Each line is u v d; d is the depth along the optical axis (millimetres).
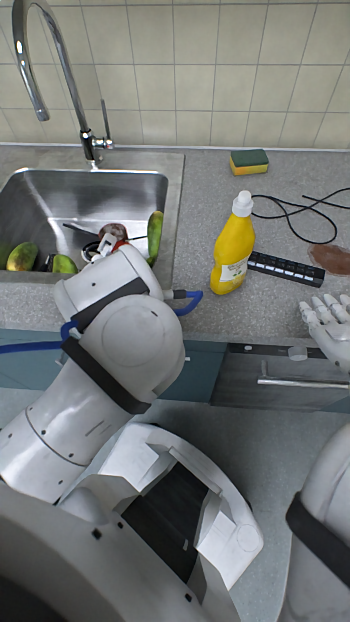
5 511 92
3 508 92
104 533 179
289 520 157
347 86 700
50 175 840
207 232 689
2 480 217
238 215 435
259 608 1025
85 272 284
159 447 972
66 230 942
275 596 1040
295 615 148
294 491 1196
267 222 700
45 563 96
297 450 1271
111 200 895
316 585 141
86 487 287
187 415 1356
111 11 617
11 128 853
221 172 800
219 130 812
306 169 797
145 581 163
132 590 130
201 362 815
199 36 641
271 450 1274
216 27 626
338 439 157
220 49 658
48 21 564
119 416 241
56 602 96
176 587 226
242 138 826
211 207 731
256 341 574
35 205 916
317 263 634
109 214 941
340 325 325
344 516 144
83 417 232
